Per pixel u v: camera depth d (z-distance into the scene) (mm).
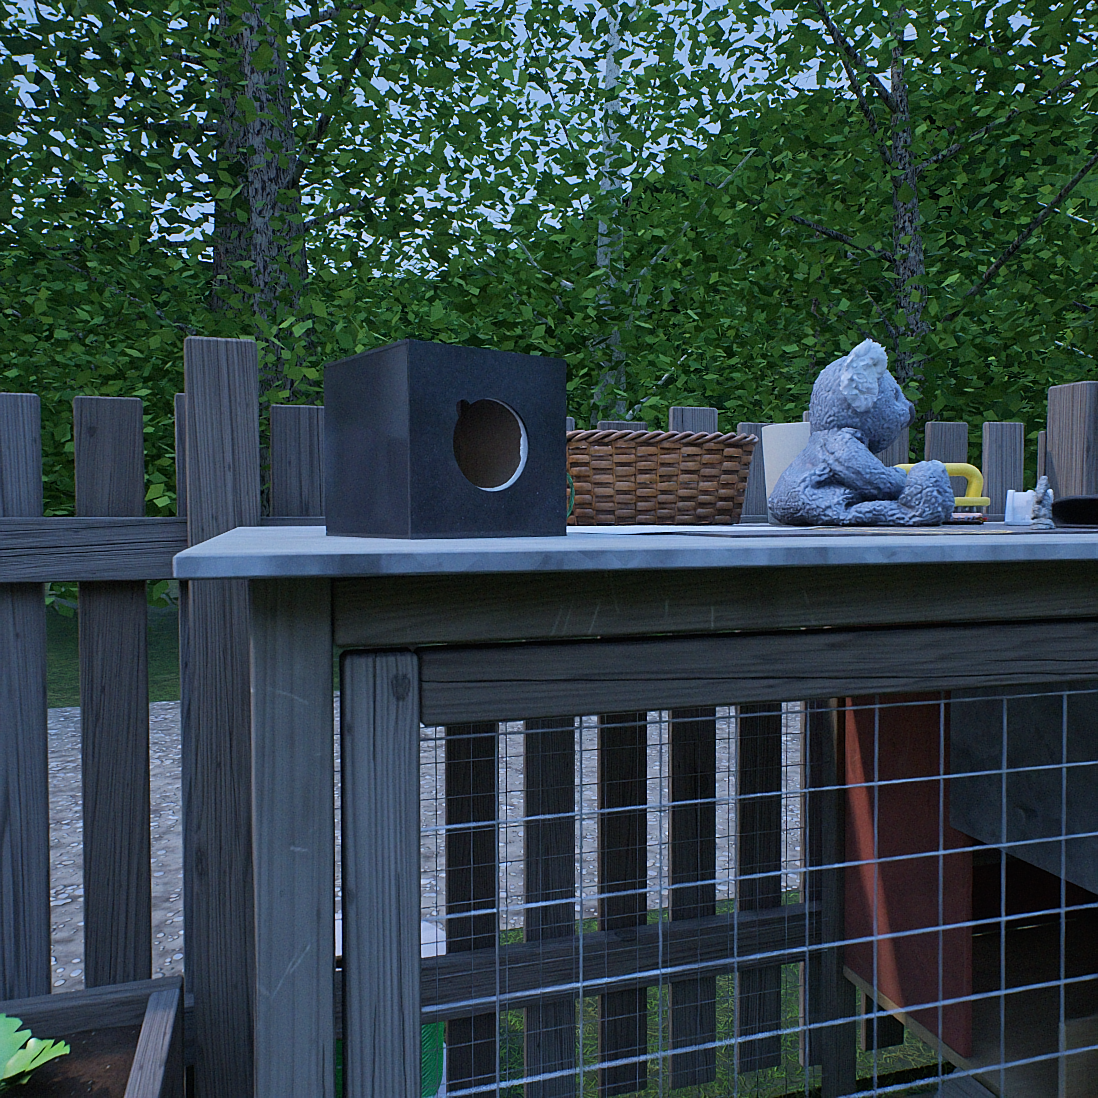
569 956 1434
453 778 1409
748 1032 1578
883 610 565
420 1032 496
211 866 1226
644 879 1368
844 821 1444
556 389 667
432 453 606
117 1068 1046
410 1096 493
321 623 466
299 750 465
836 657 561
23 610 1229
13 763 1232
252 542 547
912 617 571
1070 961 1467
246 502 1221
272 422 1312
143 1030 1063
